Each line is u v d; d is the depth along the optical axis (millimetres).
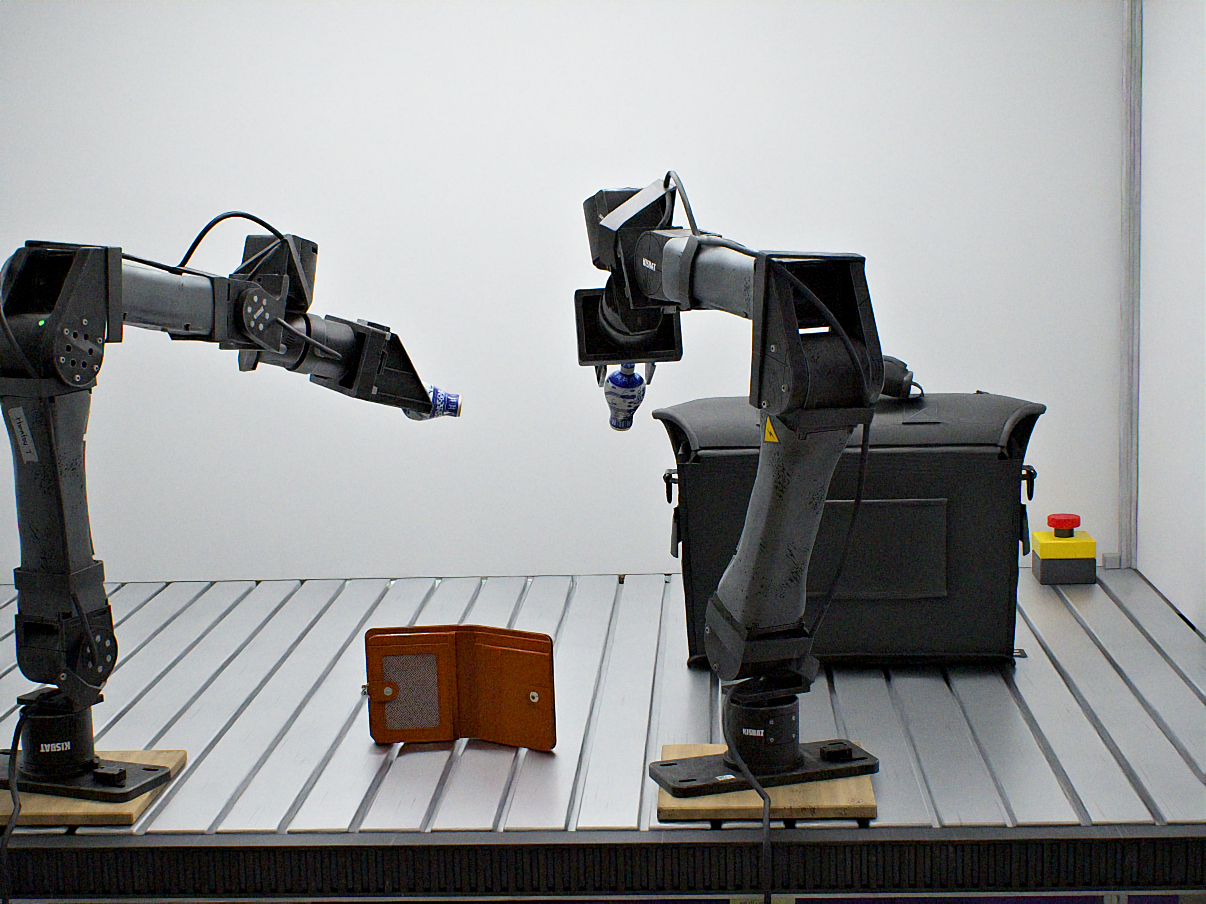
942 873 1617
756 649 1701
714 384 2586
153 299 1819
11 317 1726
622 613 2410
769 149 2538
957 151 2526
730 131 2537
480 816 1688
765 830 1595
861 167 2535
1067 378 2561
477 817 1686
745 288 1643
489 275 2580
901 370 2080
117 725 1991
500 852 1633
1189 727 1881
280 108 2563
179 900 1694
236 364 2615
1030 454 2578
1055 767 1803
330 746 1906
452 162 2561
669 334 1967
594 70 2535
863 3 2505
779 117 2531
